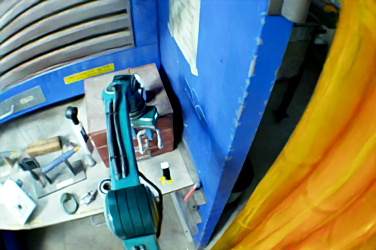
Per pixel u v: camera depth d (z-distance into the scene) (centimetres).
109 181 88.2
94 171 92.5
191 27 56.2
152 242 36.1
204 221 102.2
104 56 88.1
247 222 170.6
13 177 87.8
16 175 88.5
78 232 161.2
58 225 162.5
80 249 153.6
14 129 102.7
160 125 83.0
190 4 52.4
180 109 90.1
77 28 76.8
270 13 28.9
